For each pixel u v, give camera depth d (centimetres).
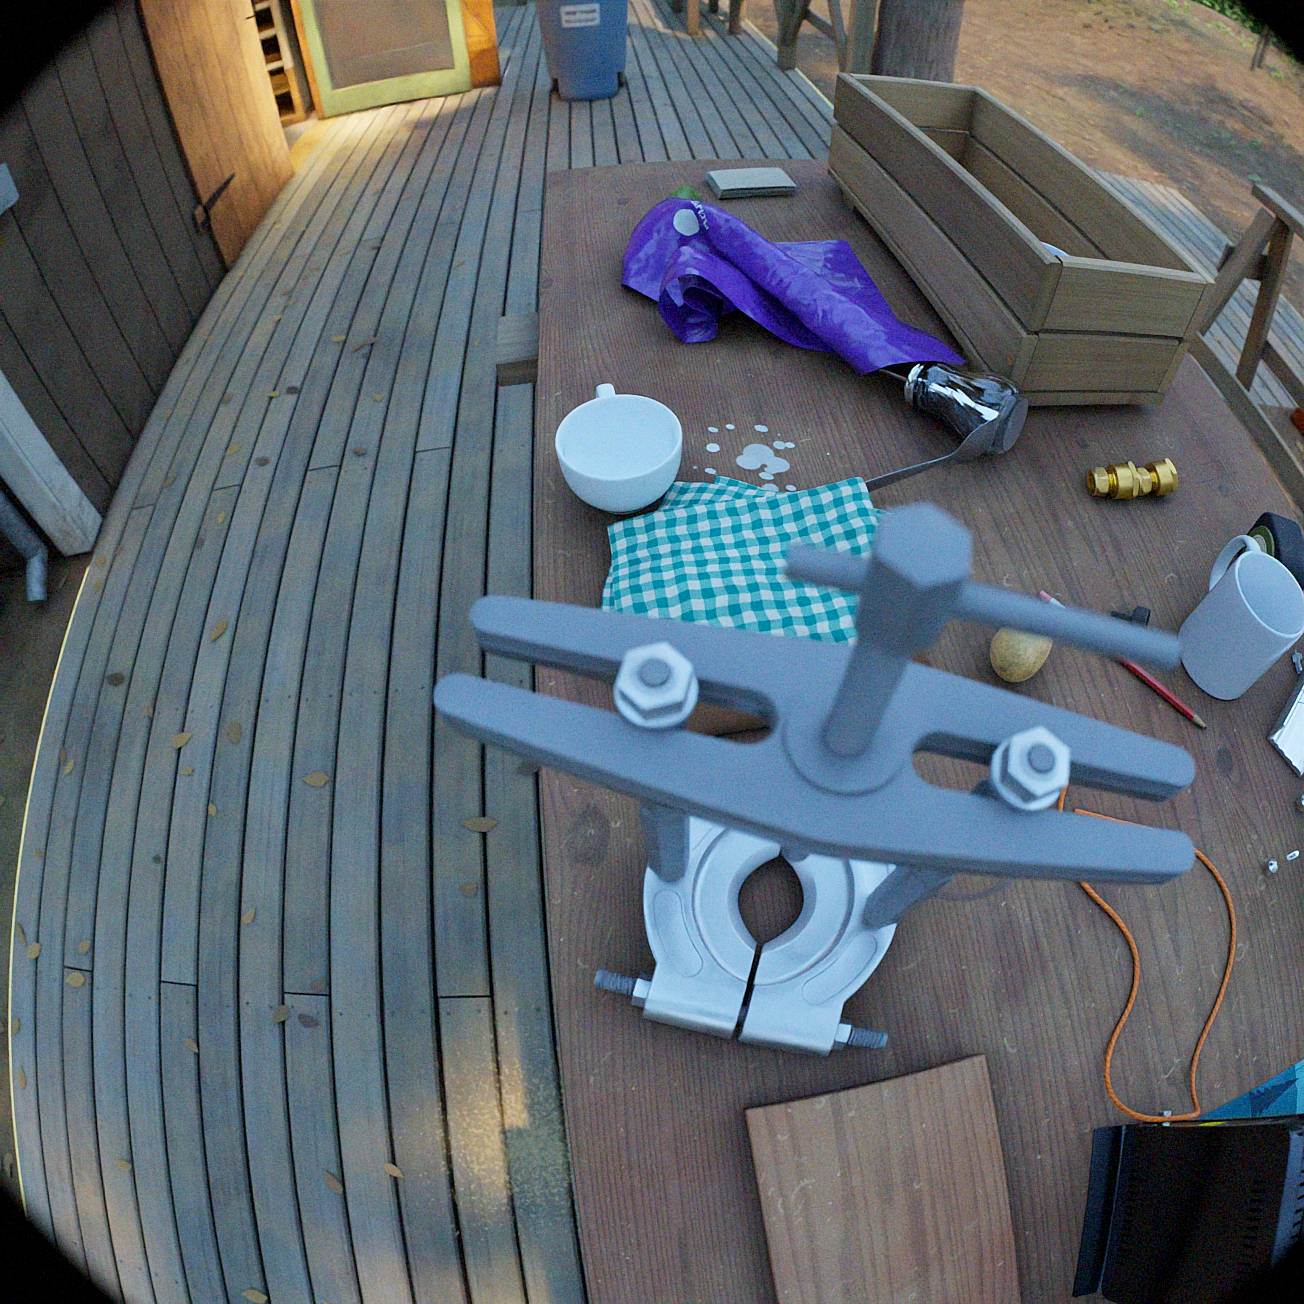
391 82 307.2
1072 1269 30.5
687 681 23.3
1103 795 47.3
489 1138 99.7
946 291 68.4
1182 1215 24.5
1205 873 43.7
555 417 65.8
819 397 66.8
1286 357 205.1
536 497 61.0
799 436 64.2
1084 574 56.8
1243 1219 19.6
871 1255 31.6
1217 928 41.6
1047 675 52.2
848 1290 30.4
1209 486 62.4
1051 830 21.8
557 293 76.3
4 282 110.8
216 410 187.3
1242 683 48.0
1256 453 65.5
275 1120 98.2
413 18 274.2
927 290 72.3
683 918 41.6
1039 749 21.6
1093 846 21.5
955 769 48.8
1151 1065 37.3
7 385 118.5
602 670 26.0
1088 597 55.6
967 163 85.6
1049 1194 33.7
